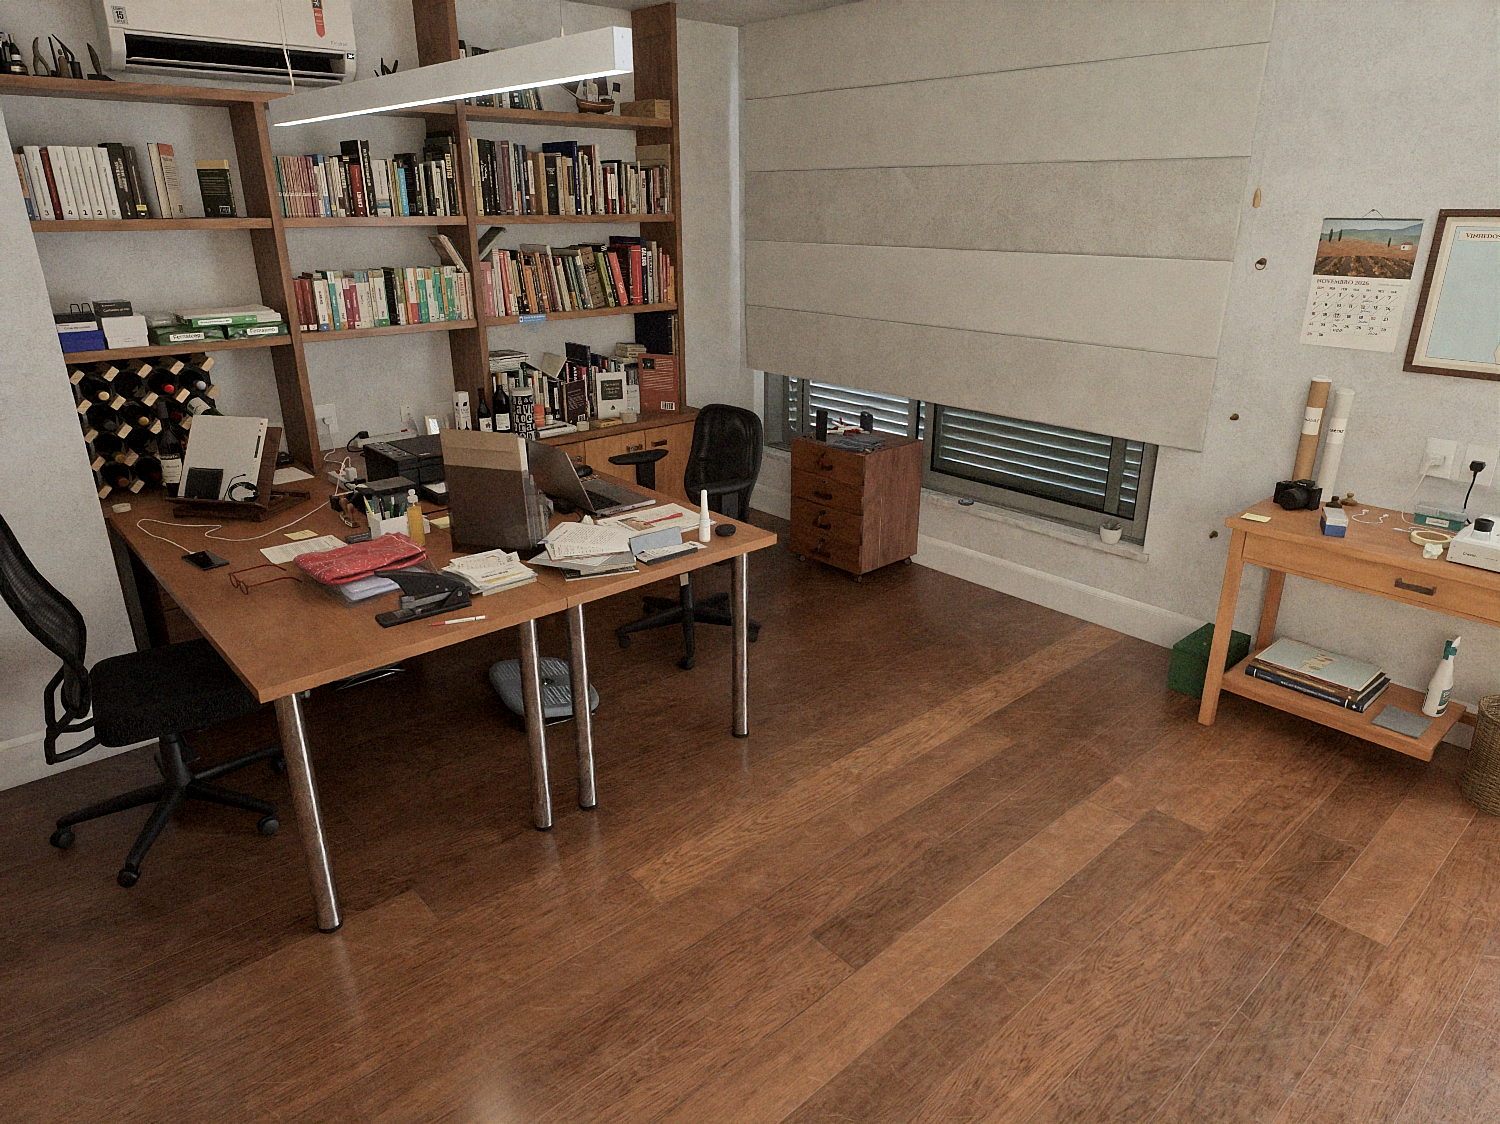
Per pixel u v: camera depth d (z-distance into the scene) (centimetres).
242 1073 200.9
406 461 327.1
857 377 482.5
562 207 421.0
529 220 410.9
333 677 215.1
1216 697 330.2
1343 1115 191.8
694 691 357.3
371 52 379.1
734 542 293.6
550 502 317.0
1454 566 269.1
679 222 461.6
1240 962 230.3
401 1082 198.9
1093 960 230.9
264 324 351.4
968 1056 205.0
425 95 238.0
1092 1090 197.2
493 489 274.6
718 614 395.6
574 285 435.2
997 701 350.3
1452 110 285.1
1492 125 279.0
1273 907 248.2
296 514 319.5
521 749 319.5
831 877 259.2
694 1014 215.5
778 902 249.9
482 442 268.6
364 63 378.4
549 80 198.8
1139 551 393.3
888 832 277.6
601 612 425.8
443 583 242.9
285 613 243.0
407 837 275.3
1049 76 371.9
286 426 390.2
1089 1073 201.0
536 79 202.1
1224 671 351.8
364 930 240.3
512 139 426.7
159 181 321.4
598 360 462.7
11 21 306.3
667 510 318.8
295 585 260.6
